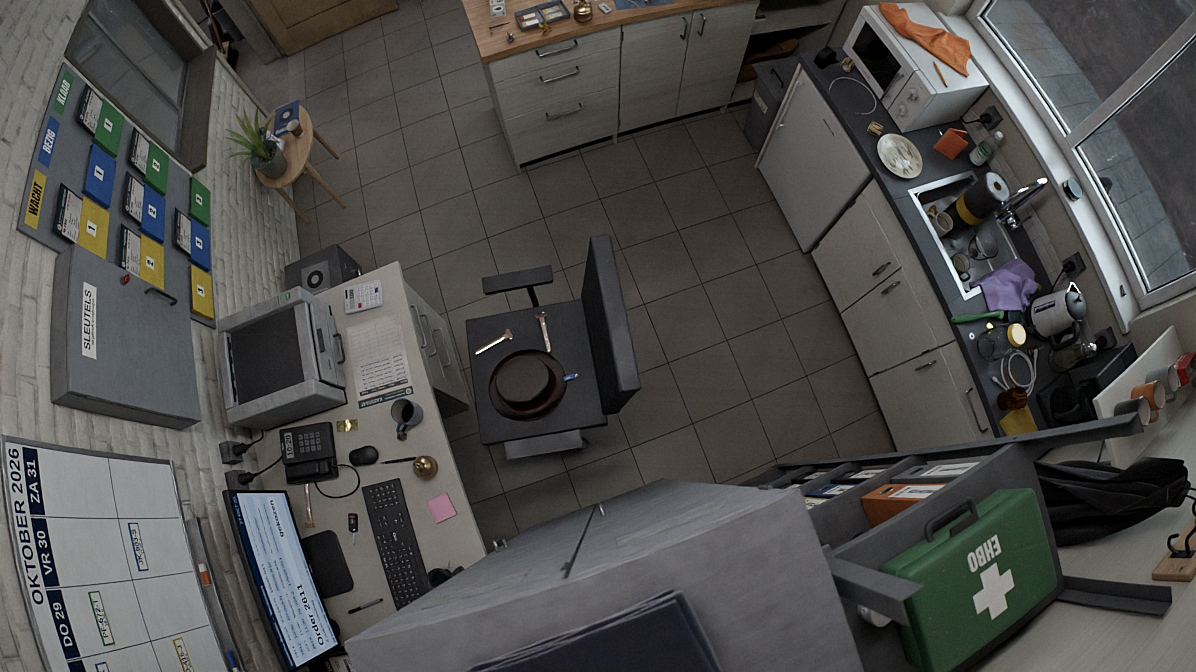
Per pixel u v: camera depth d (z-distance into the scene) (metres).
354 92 2.903
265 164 2.077
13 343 0.665
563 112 2.343
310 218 2.669
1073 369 1.464
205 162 1.666
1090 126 1.297
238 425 1.461
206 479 1.306
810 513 1.114
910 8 1.646
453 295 2.550
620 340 1.374
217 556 1.212
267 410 1.431
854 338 2.365
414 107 2.856
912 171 1.729
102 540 0.782
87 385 0.830
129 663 0.687
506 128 2.302
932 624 0.616
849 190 1.979
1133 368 1.036
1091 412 1.237
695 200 2.689
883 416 2.402
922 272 1.714
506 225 2.647
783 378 2.451
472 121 2.821
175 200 1.490
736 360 2.473
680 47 2.159
